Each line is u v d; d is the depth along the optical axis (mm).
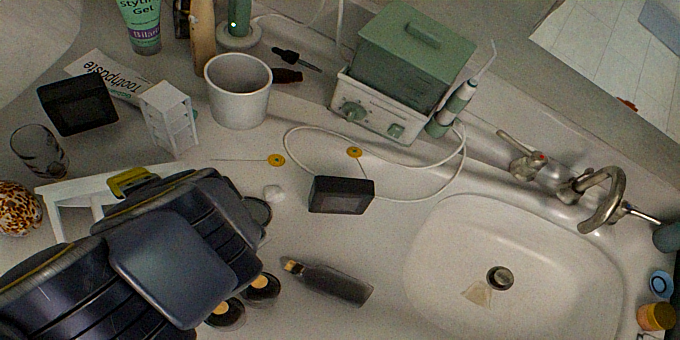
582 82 624
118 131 381
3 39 378
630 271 847
